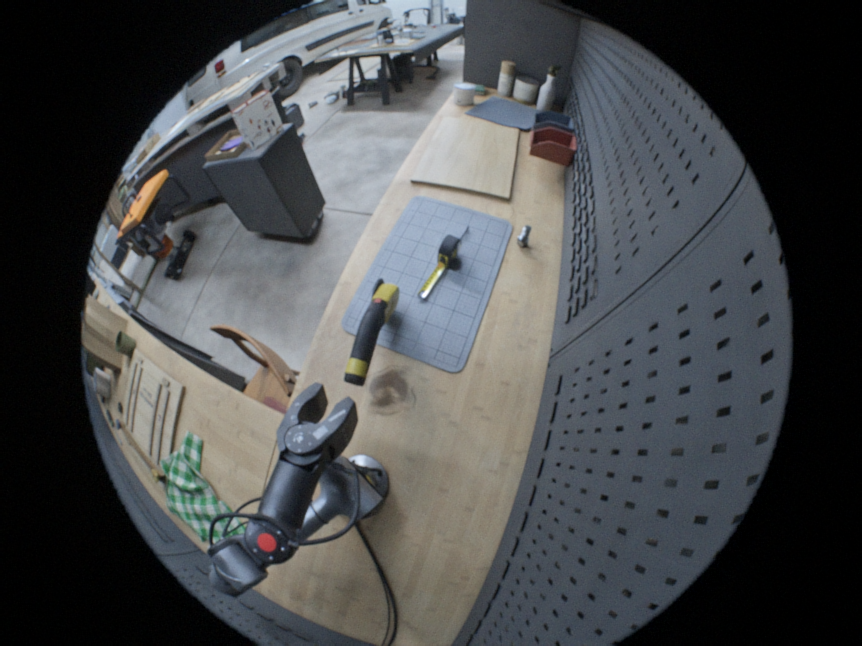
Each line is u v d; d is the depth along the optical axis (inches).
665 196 9.31
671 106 6.76
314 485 12.93
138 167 40.35
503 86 38.29
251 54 60.81
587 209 21.32
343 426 14.63
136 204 39.40
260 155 41.89
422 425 22.67
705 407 5.63
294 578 17.49
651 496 6.62
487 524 19.88
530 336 25.07
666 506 5.64
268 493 11.25
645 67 7.36
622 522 7.43
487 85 41.54
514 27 25.96
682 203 7.94
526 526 15.87
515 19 23.74
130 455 19.42
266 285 69.68
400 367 24.24
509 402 23.21
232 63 54.36
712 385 5.55
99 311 17.70
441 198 30.48
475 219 29.26
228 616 7.96
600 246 17.39
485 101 39.22
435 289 26.47
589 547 8.53
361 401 23.29
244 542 9.12
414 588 17.82
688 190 7.36
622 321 12.65
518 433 22.35
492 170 31.49
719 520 2.94
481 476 21.26
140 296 69.76
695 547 3.26
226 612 8.53
